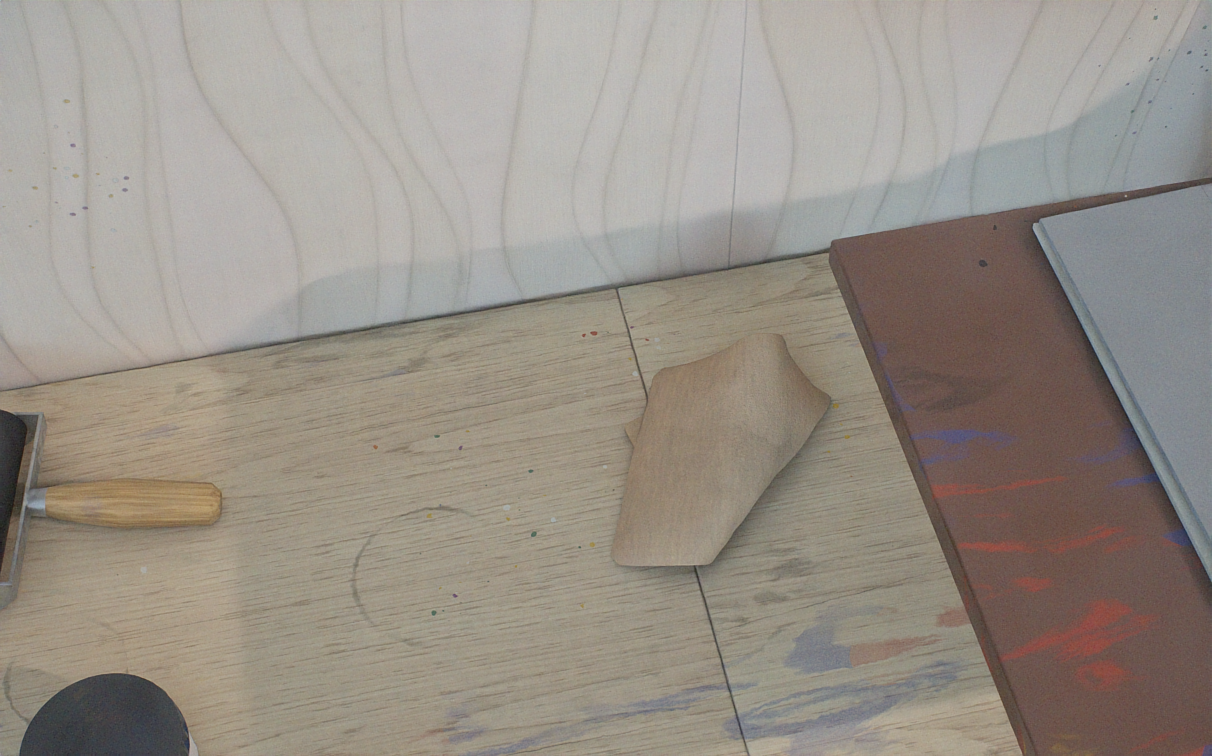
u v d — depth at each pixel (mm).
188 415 912
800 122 899
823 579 843
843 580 843
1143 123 961
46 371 926
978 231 703
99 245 858
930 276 687
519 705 800
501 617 831
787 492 877
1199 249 682
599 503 873
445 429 905
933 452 630
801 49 856
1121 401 643
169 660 816
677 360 934
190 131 810
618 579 844
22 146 795
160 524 854
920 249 696
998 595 591
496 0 787
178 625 829
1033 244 698
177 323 918
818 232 976
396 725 794
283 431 904
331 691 805
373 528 864
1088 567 598
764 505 872
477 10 790
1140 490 619
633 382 924
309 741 789
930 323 671
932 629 824
